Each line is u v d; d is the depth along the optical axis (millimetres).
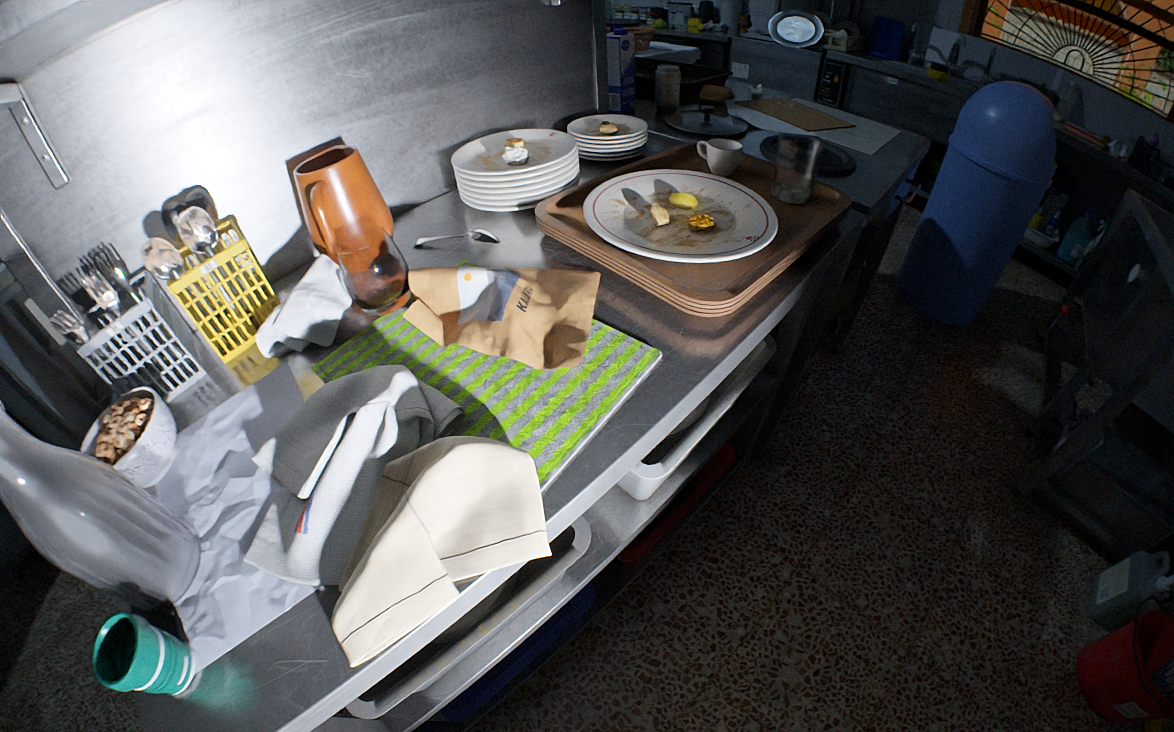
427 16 563
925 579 968
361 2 489
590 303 498
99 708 807
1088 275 1164
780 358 872
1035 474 968
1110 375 873
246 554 327
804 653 913
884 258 1978
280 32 444
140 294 461
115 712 810
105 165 375
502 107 752
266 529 344
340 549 321
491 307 474
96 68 307
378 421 370
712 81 1195
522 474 354
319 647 278
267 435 420
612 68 937
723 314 455
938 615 894
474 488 348
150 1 285
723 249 499
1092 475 827
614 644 997
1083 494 868
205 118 441
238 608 296
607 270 556
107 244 422
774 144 841
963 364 1461
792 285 511
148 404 377
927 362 1490
